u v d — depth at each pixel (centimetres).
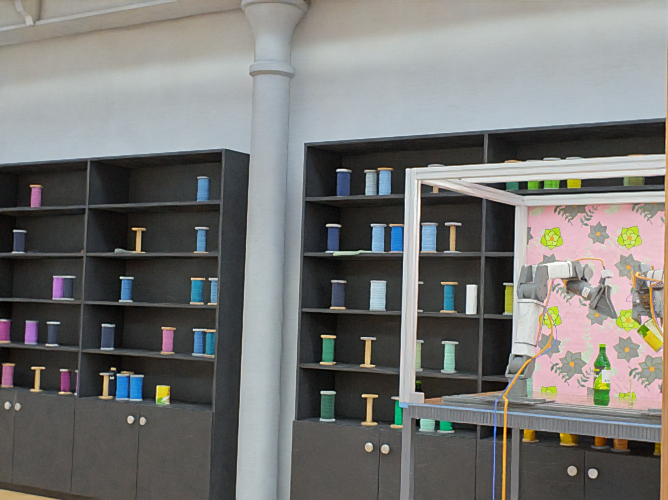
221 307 578.9
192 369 629.4
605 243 438.9
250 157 579.0
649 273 350.6
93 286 640.4
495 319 503.3
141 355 605.9
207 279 627.7
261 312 567.0
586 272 388.9
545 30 522.5
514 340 454.8
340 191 548.2
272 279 569.2
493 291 501.4
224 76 632.1
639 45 496.4
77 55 701.8
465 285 535.9
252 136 577.9
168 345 605.9
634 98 496.0
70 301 639.9
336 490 526.2
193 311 631.9
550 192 478.0
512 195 446.4
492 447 482.6
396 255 519.2
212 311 624.0
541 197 452.0
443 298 542.2
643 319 427.9
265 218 570.0
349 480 522.5
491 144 499.9
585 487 457.9
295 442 541.4
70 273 690.5
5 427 660.3
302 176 596.4
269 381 566.2
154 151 658.8
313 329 557.1
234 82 627.6
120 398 622.4
